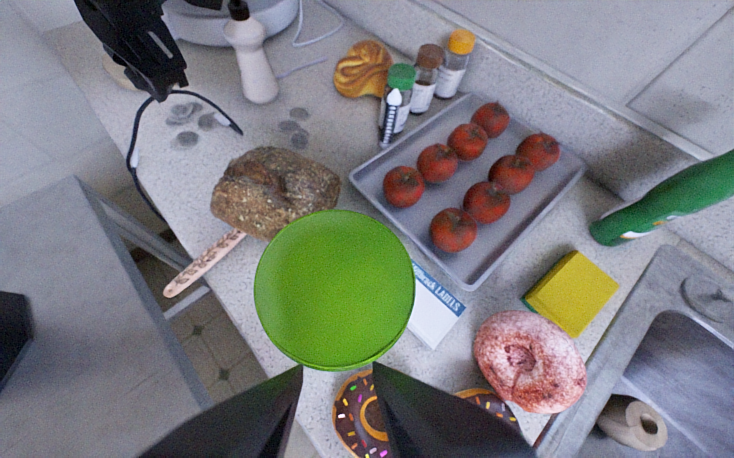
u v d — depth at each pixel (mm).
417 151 499
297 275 219
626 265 415
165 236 1315
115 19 267
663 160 402
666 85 368
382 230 241
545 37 435
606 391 334
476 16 492
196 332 1184
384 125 461
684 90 359
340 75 542
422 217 435
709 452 475
